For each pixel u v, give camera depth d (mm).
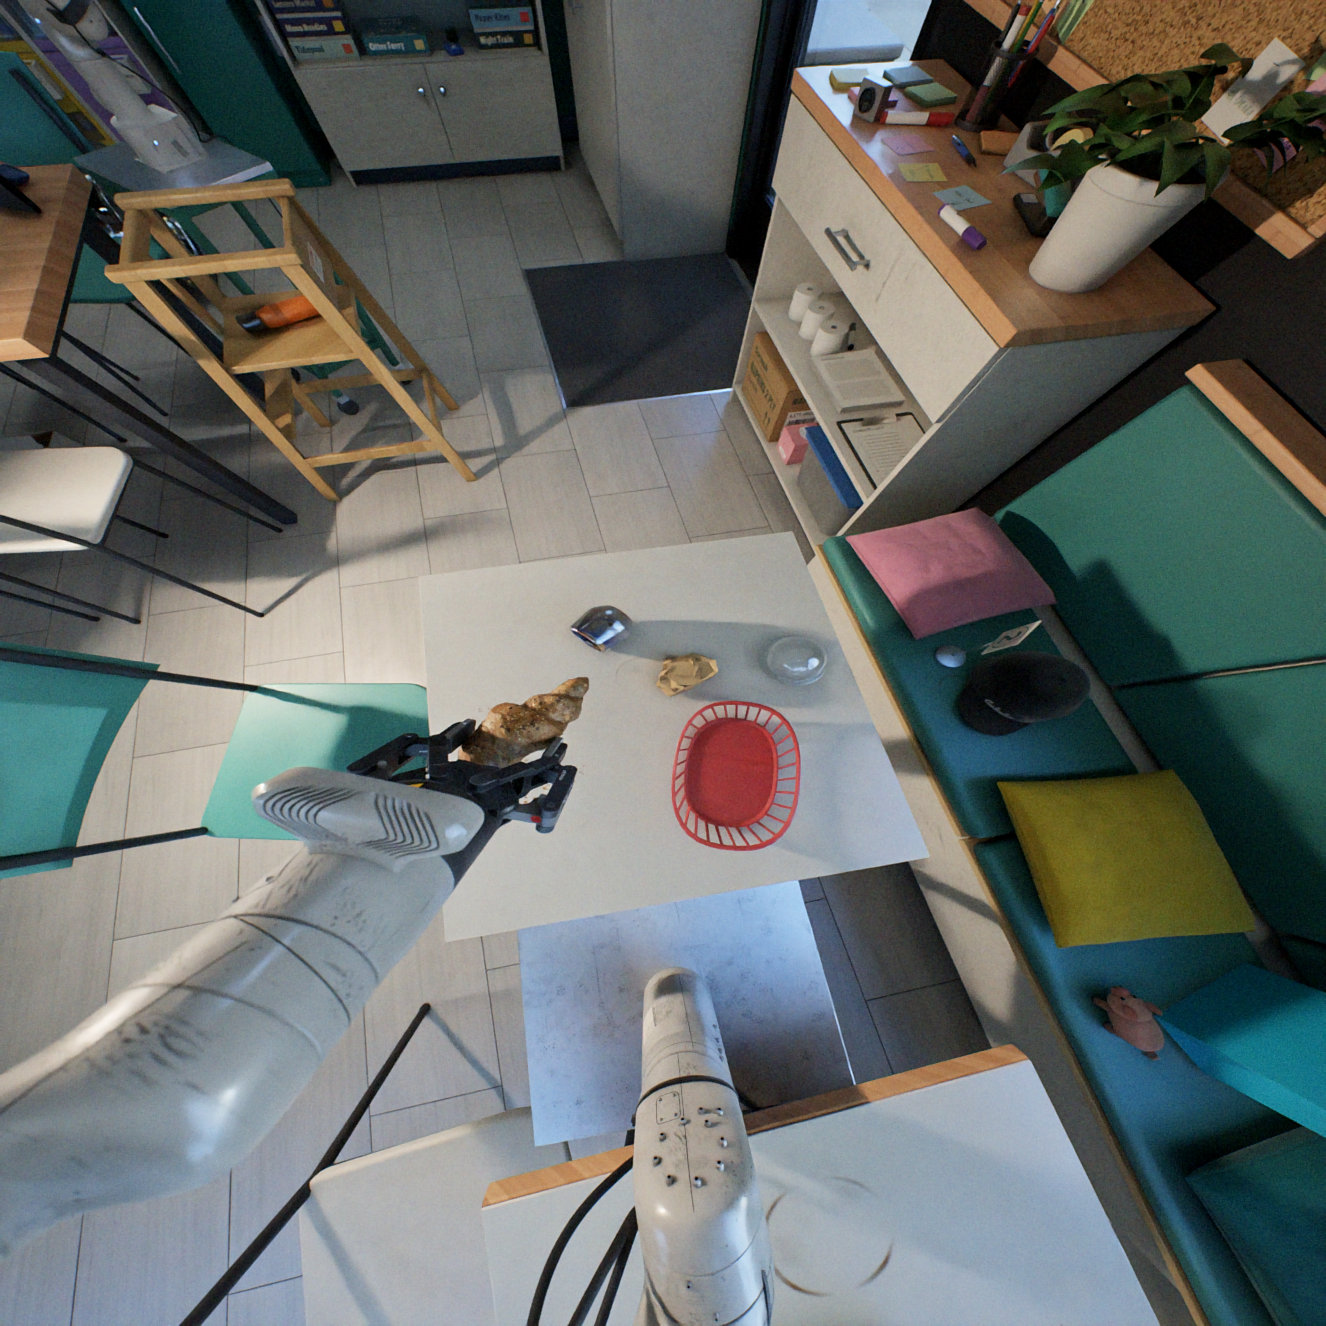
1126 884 678
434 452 1660
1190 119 534
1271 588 652
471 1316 585
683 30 1433
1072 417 886
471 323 1912
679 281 2034
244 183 984
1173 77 498
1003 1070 464
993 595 861
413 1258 603
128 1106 105
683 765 568
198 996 125
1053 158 519
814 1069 565
